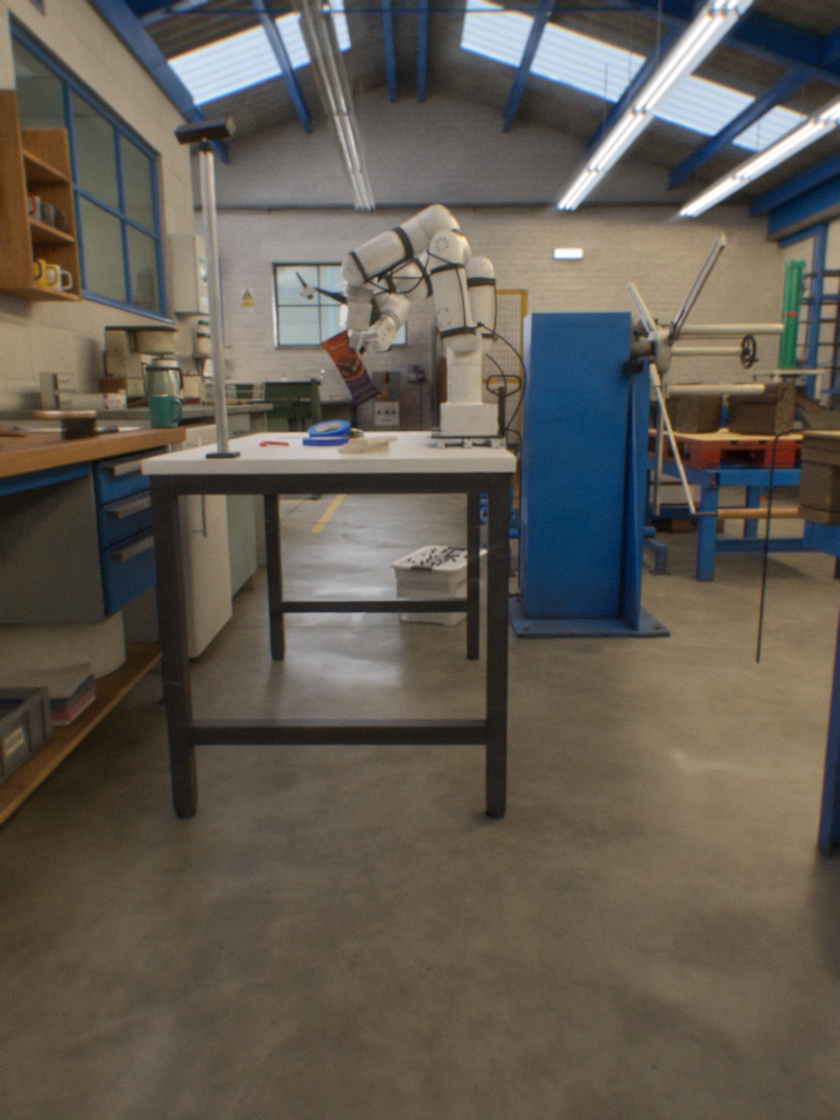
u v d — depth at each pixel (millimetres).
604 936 1416
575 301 9583
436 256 1856
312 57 4992
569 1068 1141
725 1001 1264
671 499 5616
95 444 1745
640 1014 1239
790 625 3286
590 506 3249
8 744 1594
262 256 9461
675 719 2351
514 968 1339
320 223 9396
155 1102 1093
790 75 6343
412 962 1355
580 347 3128
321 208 9302
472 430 1995
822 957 1360
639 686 2618
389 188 9327
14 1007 1265
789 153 6755
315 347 9641
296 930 1439
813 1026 1213
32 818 1831
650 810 1841
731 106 7526
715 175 9055
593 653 2953
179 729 1781
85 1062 1159
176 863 1649
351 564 4546
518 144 9244
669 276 9536
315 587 4008
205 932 1436
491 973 1328
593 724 2320
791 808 1845
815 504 1340
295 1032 1209
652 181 9334
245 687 2640
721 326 3072
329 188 9322
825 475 1307
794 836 1729
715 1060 1153
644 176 9322
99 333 3513
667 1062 1150
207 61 7202
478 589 2838
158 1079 1129
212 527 3027
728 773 2016
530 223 9411
